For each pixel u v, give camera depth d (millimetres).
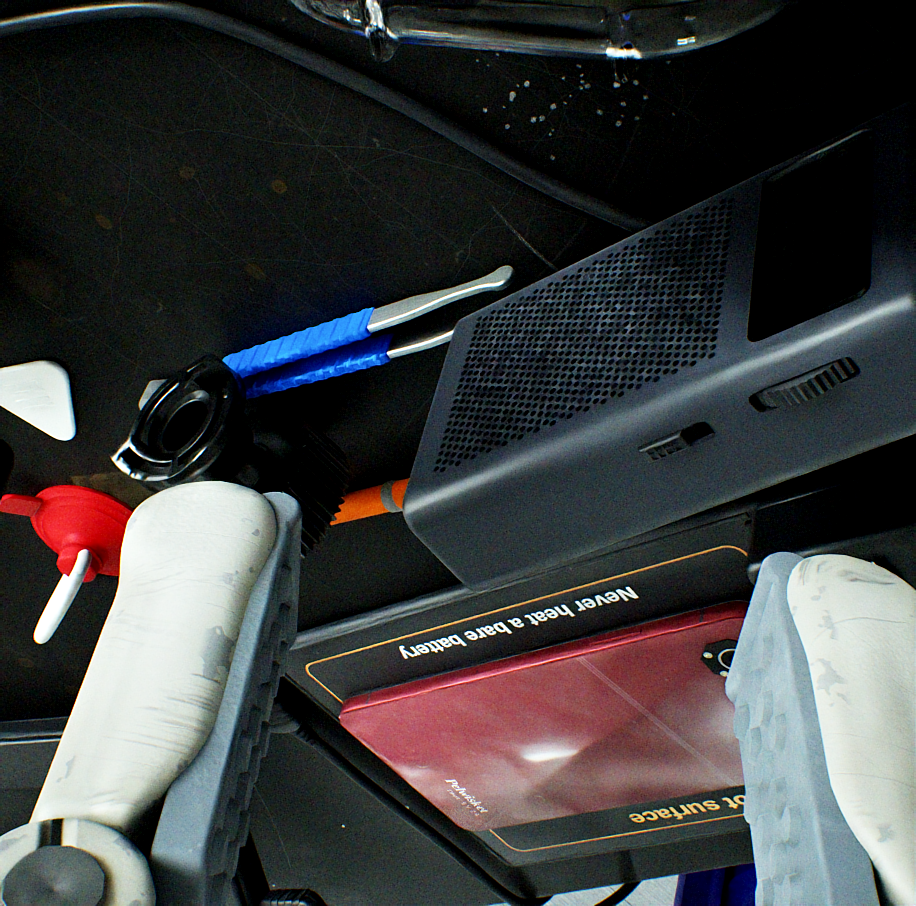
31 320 432
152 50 354
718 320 304
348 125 356
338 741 561
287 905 563
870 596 123
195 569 118
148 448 405
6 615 551
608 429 306
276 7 338
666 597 446
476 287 375
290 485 407
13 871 96
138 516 122
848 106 323
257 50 347
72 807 102
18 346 441
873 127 315
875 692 116
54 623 469
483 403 340
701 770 493
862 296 279
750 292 303
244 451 407
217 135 368
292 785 594
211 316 414
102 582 521
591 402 313
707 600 443
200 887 102
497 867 604
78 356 438
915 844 106
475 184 360
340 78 343
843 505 389
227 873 107
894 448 391
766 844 118
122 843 99
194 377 406
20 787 589
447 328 390
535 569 336
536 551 331
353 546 474
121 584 119
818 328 282
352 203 373
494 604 468
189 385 409
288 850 635
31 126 379
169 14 341
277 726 546
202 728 107
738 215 325
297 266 393
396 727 517
